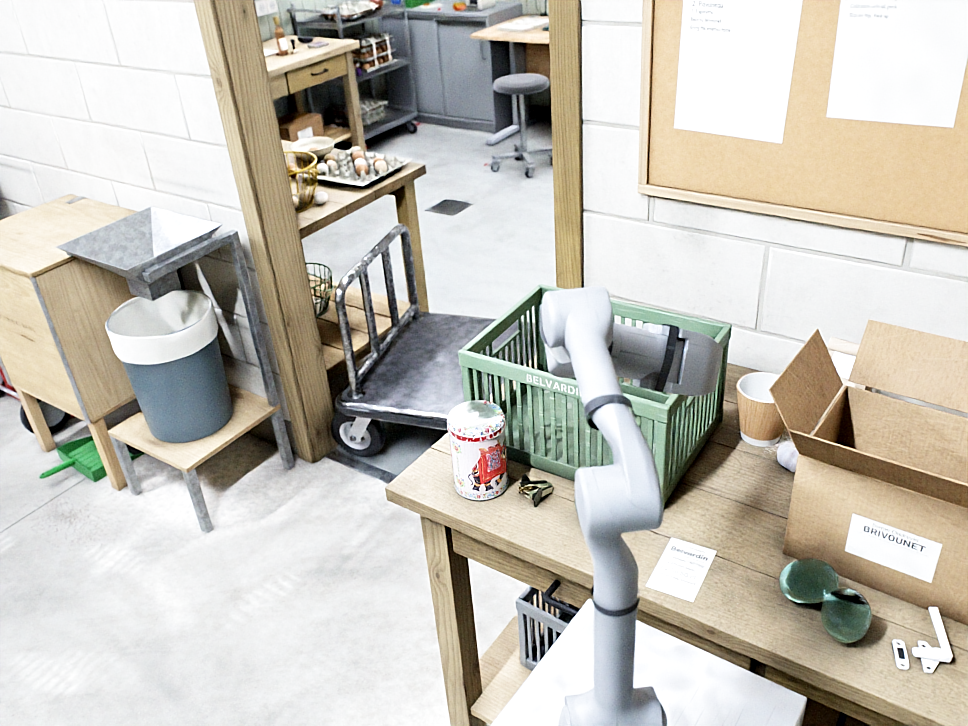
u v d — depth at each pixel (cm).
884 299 162.3
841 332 170.3
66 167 309.4
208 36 231.3
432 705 218.9
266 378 284.2
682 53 160.9
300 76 503.1
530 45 592.1
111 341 260.8
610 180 183.8
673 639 124.5
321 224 289.7
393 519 279.0
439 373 296.6
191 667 234.7
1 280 270.6
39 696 230.3
